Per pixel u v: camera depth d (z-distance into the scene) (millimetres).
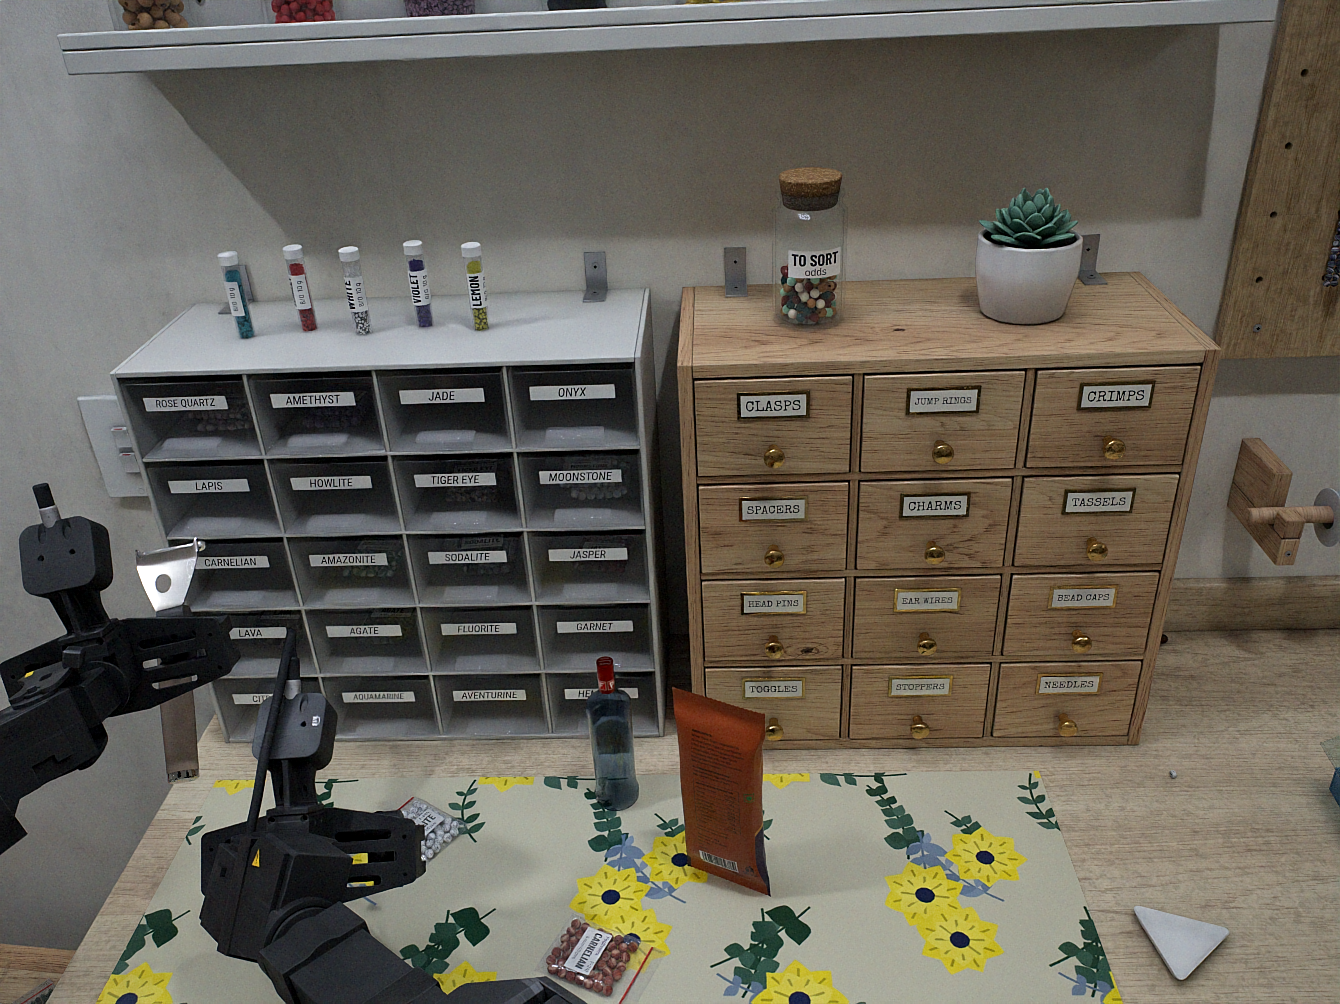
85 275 1068
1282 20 910
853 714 1051
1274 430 1107
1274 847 945
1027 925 887
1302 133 944
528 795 1038
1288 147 954
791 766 1057
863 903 913
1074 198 1002
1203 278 1034
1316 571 1185
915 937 882
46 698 662
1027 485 926
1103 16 832
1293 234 985
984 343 894
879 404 894
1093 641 1001
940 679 1025
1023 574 972
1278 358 1070
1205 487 1140
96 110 992
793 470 926
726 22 843
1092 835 966
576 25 847
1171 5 827
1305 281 1006
